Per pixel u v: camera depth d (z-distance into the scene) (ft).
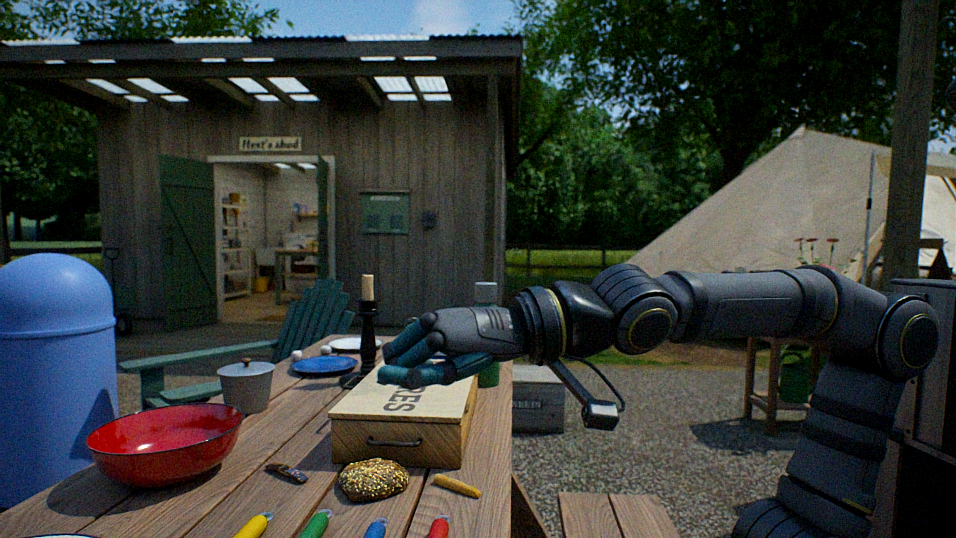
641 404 11.557
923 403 1.875
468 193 20.055
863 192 20.615
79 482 2.675
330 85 18.772
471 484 2.747
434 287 20.441
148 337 17.806
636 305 1.306
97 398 7.228
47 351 6.691
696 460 8.652
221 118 20.327
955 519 1.733
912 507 1.896
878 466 1.688
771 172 25.686
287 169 33.907
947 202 19.432
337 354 5.683
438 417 2.888
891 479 1.989
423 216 19.993
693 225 26.499
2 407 6.599
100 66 15.644
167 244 18.475
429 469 3.034
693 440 9.515
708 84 37.891
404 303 20.553
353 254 20.496
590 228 155.475
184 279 19.242
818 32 33.043
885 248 7.200
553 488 7.623
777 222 22.845
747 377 10.674
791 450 9.106
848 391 1.684
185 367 13.987
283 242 34.139
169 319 18.680
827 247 20.393
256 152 20.364
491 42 14.704
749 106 37.856
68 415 6.897
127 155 20.654
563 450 8.998
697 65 33.211
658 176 163.918
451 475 2.847
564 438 9.539
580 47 38.582
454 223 20.181
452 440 2.904
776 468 8.384
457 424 2.898
